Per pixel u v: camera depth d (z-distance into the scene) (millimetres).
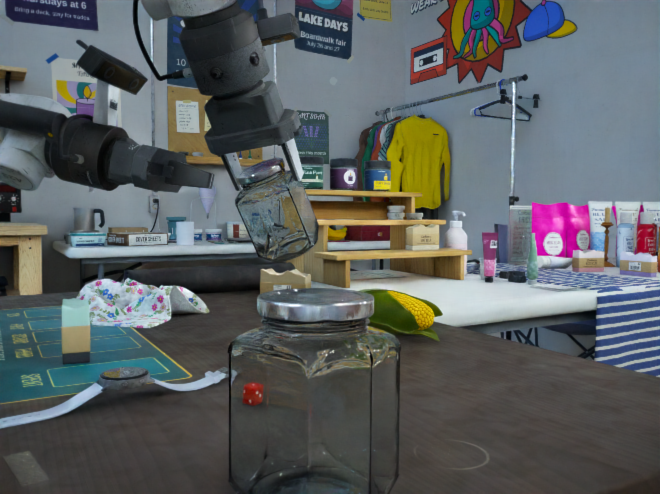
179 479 372
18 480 369
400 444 431
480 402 527
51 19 3219
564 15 3213
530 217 1957
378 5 4285
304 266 1472
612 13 2972
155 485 364
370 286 1346
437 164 3904
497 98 3646
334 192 1509
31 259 2623
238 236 3604
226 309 1018
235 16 646
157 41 3510
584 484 369
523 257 1954
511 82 3155
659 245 1700
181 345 743
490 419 484
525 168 3469
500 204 3642
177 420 477
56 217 3281
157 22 3505
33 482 367
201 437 442
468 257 3893
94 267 3394
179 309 954
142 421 474
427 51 4204
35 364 646
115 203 3435
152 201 3492
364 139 4021
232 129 715
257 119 702
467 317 1108
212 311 996
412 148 3778
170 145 3566
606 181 3019
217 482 368
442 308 1079
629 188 2912
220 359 674
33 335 795
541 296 1218
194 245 2902
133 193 3483
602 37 3022
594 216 2041
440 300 1138
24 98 812
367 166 1610
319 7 4043
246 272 1224
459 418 486
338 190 1516
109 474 379
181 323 888
